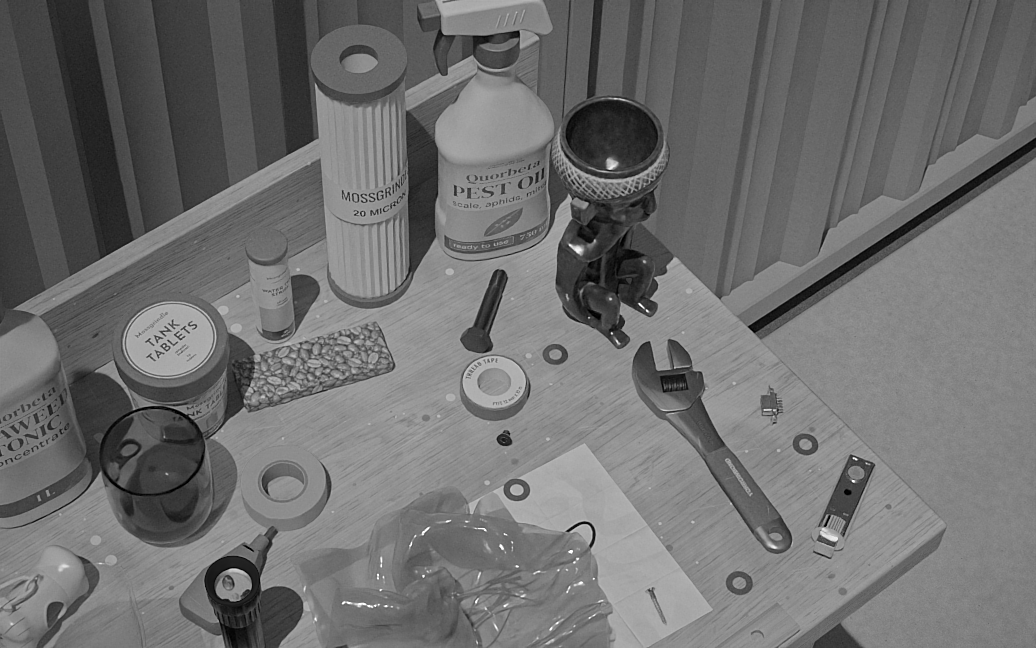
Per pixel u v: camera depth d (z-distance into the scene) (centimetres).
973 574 245.4
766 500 148.9
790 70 228.5
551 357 157.2
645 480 150.8
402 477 150.3
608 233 151.2
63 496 146.4
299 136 178.1
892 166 264.8
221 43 161.5
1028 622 241.5
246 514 147.9
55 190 157.5
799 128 240.4
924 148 262.1
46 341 135.1
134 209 169.6
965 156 274.6
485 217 158.2
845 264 274.9
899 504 150.2
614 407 154.6
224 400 150.5
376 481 150.0
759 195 245.7
